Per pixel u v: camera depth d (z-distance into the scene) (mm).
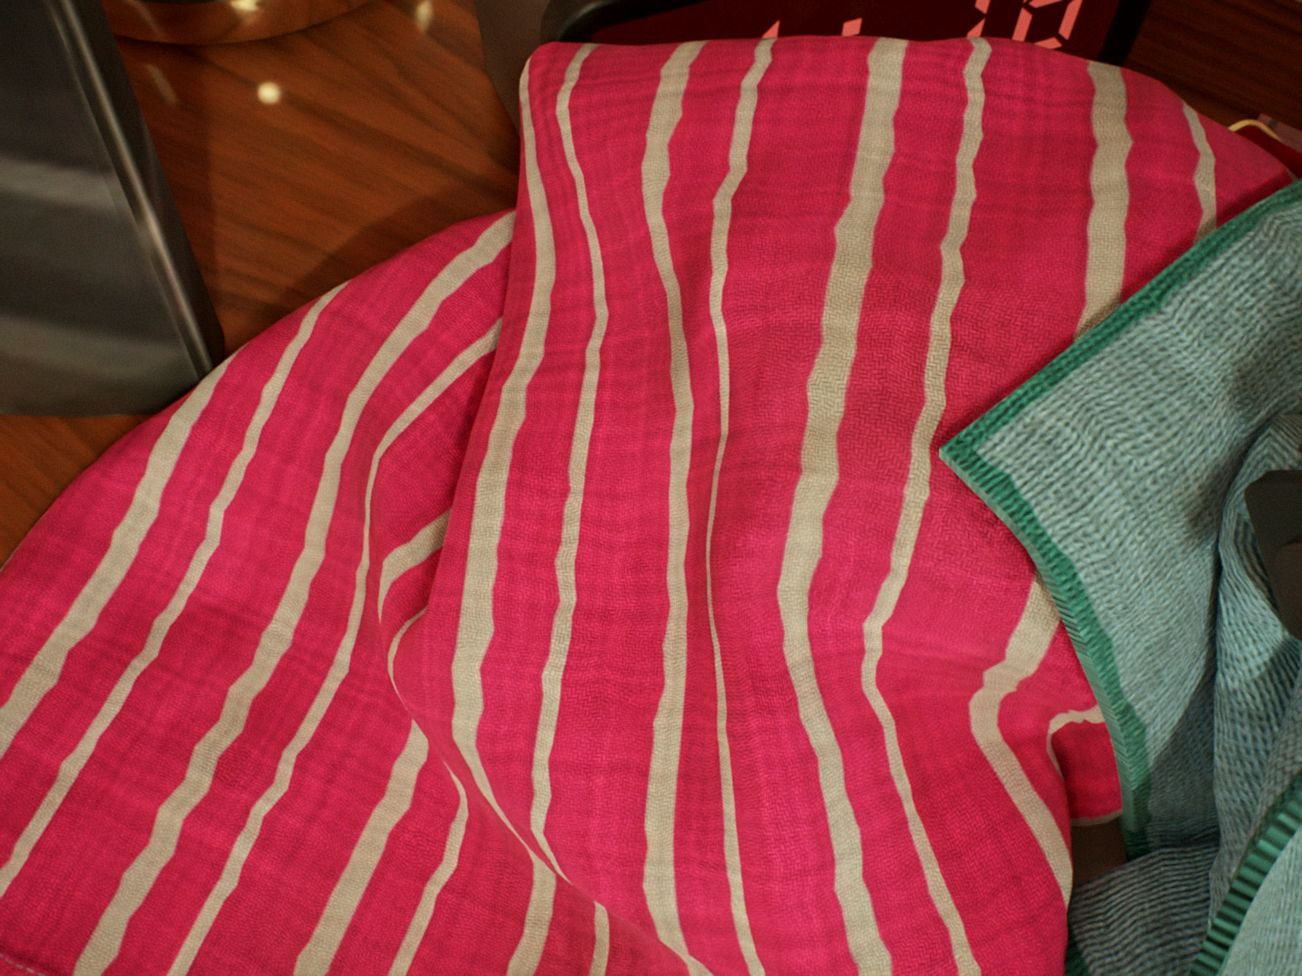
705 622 283
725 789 275
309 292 422
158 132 453
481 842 336
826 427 262
